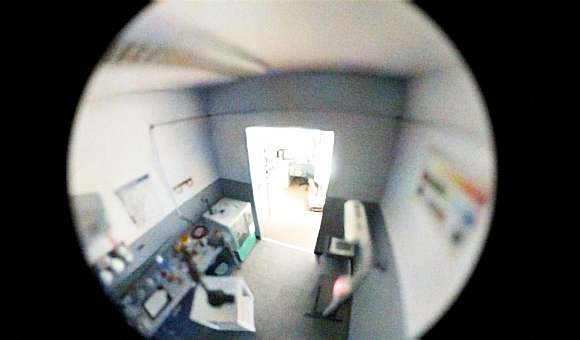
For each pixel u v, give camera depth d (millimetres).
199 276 797
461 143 363
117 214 780
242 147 1841
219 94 1620
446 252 360
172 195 1391
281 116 1495
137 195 991
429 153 639
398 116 1065
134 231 938
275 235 2703
